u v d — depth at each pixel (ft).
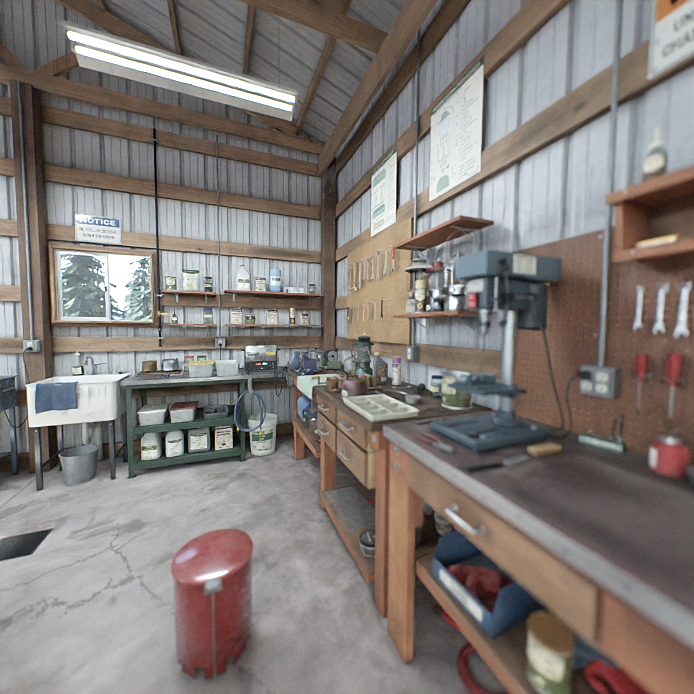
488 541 2.621
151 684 3.769
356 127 10.538
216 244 11.084
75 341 9.707
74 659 4.046
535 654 2.571
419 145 7.230
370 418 4.475
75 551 5.976
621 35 3.579
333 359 9.738
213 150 10.886
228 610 3.870
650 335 3.224
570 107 3.992
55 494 7.983
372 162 9.593
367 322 9.514
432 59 6.787
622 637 1.794
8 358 9.227
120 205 10.058
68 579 5.317
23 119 8.639
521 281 3.718
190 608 3.739
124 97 9.610
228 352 11.548
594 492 2.510
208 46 9.747
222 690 3.712
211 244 11.022
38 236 8.895
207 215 11.091
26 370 8.624
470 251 5.802
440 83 6.531
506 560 2.455
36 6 9.088
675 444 2.801
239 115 11.256
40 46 9.122
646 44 3.275
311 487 8.414
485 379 3.644
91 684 3.765
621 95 3.485
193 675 3.828
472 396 5.808
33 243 8.859
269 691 3.705
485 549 2.652
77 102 9.510
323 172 11.987
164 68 6.062
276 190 11.891
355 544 5.475
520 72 4.814
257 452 10.455
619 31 3.365
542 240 4.496
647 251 2.827
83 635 4.359
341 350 12.204
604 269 3.521
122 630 4.434
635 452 3.328
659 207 3.111
